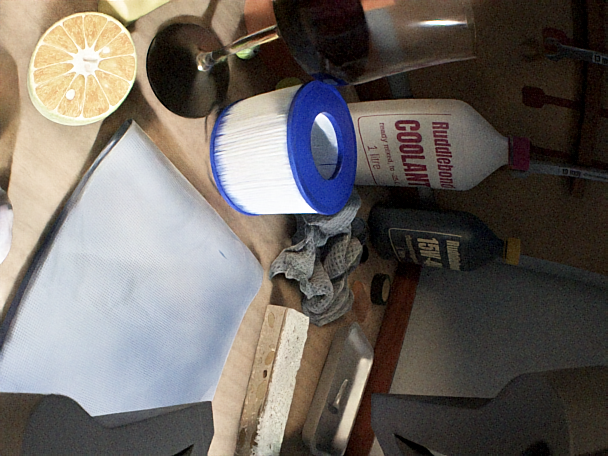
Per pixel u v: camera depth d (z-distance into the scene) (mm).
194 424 88
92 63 108
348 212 323
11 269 128
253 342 334
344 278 419
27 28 73
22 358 140
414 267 662
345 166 261
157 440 66
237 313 289
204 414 97
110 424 53
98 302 181
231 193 249
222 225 251
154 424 65
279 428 351
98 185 156
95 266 173
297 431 449
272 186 227
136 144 160
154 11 137
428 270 711
